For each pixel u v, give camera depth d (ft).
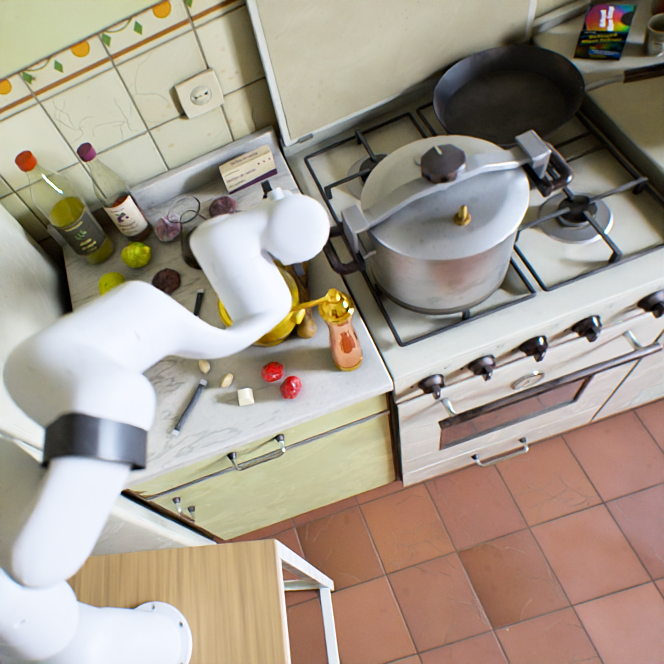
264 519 5.207
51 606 1.912
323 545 5.548
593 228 3.199
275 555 3.070
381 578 5.275
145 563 3.257
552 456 5.304
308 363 3.286
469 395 3.684
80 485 1.477
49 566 1.489
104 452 1.449
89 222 3.799
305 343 3.347
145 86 3.467
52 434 1.497
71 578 3.346
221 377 3.411
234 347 2.028
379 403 3.524
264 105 3.802
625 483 5.042
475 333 3.144
